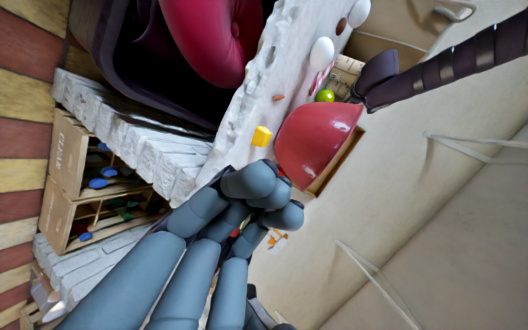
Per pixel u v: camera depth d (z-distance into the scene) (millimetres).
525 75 444
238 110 175
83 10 242
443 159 521
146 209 801
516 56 171
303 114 251
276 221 52
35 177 442
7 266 499
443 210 520
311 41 198
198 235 56
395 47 372
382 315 501
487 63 184
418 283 462
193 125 667
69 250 492
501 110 466
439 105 513
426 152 535
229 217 57
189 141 409
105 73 208
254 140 209
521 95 450
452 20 322
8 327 607
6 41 304
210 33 289
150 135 298
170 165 256
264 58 158
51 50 352
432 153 529
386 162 578
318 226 685
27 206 461
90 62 412
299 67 213
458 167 509
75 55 384
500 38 167
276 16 152
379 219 600
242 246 61
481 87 476
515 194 384
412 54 365
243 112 167
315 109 245
